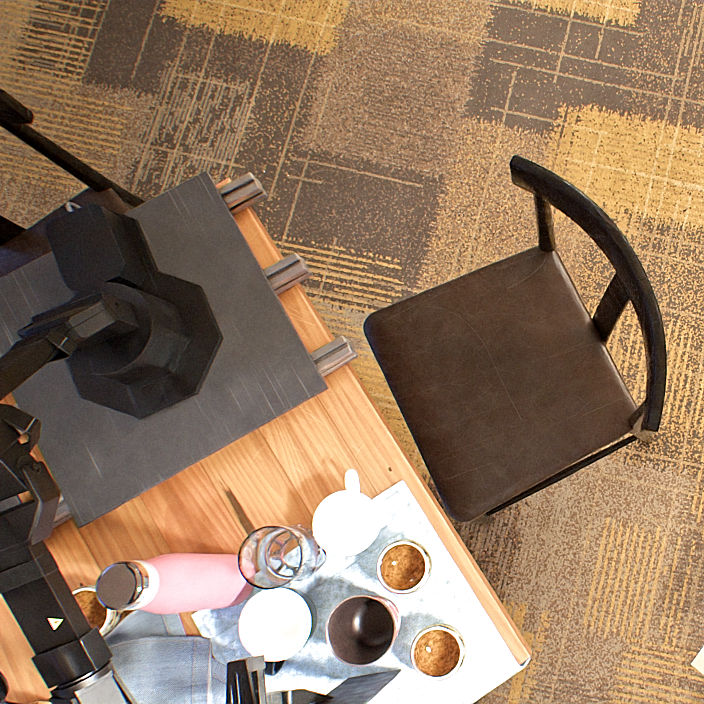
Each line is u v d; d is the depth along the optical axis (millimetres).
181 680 928
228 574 883
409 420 1271
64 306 826
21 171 1810
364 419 989
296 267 988
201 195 995
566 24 1895
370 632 938
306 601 895
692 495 1717
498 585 1678
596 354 1291
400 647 942
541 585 1680
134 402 942
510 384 1278
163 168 1817
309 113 1846
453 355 1285
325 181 1819
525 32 1889
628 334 1773
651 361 1026
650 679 1652
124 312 847
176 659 931
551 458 1262
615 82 1872
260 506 970
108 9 1880
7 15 1872
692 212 1823
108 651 650
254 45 1871
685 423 1742
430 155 1834
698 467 1727
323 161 1827
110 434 944
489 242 1802
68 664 623
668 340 1772
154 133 1831
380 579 905
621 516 1706
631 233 1812
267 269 987
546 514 1704
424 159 1832
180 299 964
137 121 1835
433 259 1793
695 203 1826
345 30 1882
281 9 1888
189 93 1848
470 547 1690
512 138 1844
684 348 1770
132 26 1874
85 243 927
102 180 1310
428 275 1787
